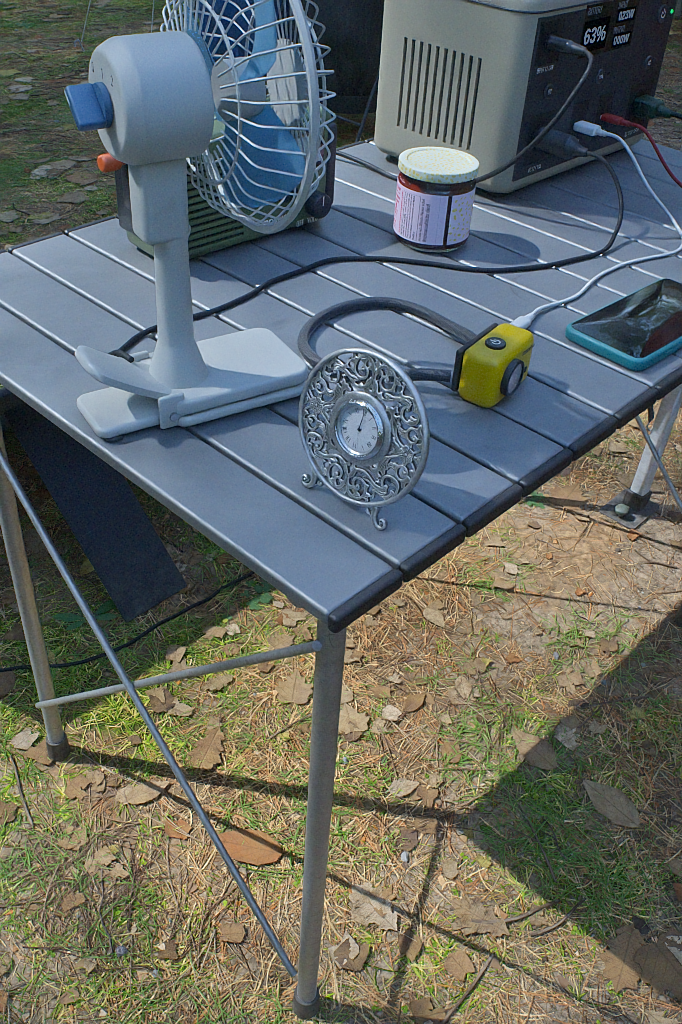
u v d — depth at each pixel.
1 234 2.325
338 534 0.572
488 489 0.613
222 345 0.690
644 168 1.103
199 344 0.689
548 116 0.965
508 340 0.683
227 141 0.580
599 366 0.742
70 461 1.368
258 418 0.662
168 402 0.627
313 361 0.712
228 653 1.317
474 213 0.967
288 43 0.562
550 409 0.690
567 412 0.688
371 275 0.844
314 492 0.602
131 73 0.503
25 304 0.772
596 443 0.674
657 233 0.954
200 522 0.576
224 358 0.676
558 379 0.723
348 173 1.036
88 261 0.838
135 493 1.575
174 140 0.529
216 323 0.763
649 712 1.276
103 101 0.517
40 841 1.083
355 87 2.871
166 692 1.257
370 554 0.559
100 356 0.627
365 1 2.679
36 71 3.416
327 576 0.543
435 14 0.936
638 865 1.097
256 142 0.571
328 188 0.902
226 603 1.393
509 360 0.671
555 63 0.930
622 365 0.741
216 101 0.572
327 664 0.623
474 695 1.282
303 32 0.491
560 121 0.986
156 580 1.390
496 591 1.442
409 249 0.891
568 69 0.951
